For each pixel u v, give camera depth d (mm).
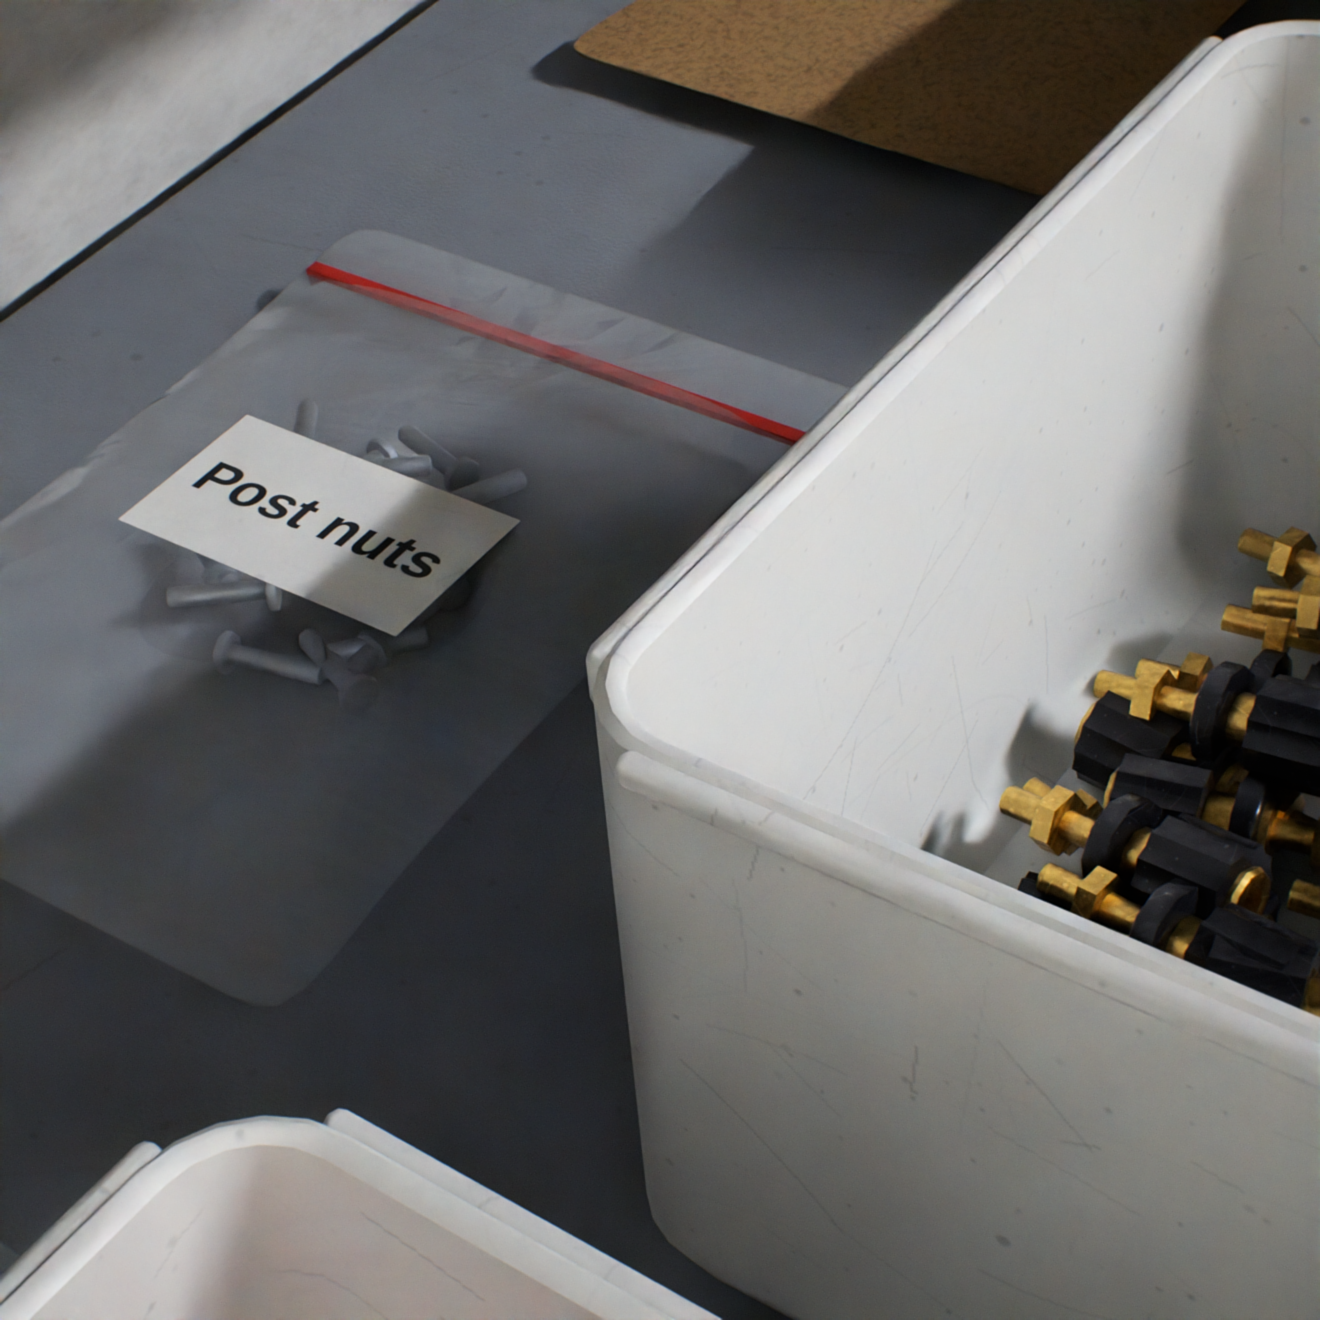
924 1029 261
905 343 308
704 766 260
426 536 398
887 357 306
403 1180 227
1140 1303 266
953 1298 284
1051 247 322
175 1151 231
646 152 492
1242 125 357
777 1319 311
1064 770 365
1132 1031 244
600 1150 330
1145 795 345
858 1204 285
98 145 510
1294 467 392
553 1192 326
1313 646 369
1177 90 341
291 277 471
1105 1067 249
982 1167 268
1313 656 378
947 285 455
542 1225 223
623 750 264
